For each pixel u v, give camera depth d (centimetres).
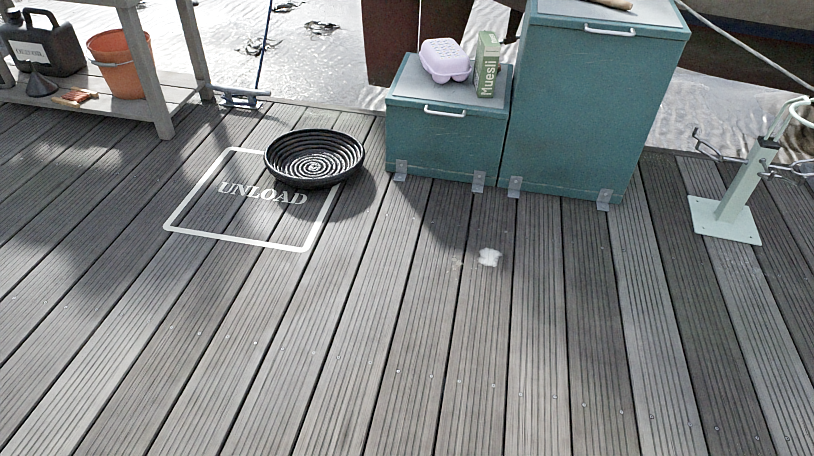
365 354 127.6
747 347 133.5
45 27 198.5
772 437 115.9
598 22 137.0
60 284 140.6
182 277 144.0
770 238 165.3
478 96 164.5
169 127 192.0
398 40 366.2
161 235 156.1
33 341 127.0
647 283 148.8
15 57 204.7
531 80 151.8
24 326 130.1
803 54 233.1
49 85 197.4
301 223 162.3
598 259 155.3
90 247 151.3
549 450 111.5
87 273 143.9
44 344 126.5
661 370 127.4
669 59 140.5
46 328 129.9
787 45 229.4
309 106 216.7
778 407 121.1
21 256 147.6
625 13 141.6
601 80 147.9
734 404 121.2
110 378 120.3
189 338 129.3
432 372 124.6
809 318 141.4
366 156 190.9
